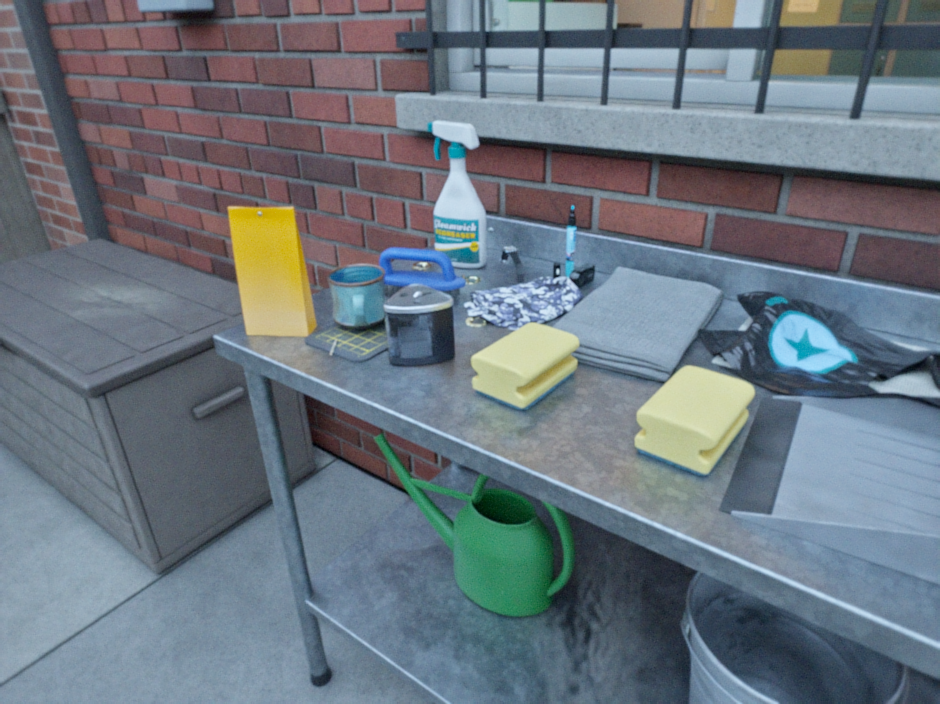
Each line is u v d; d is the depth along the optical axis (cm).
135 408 147.5
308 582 124.7
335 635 148.6
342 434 203.2
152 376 148.8
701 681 91.0
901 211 90.0
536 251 127.3
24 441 194.7
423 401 80.4
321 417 206.9
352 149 150.8
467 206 117.8
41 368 149.6
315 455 211.1
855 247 95.9
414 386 83.8
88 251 218.5
